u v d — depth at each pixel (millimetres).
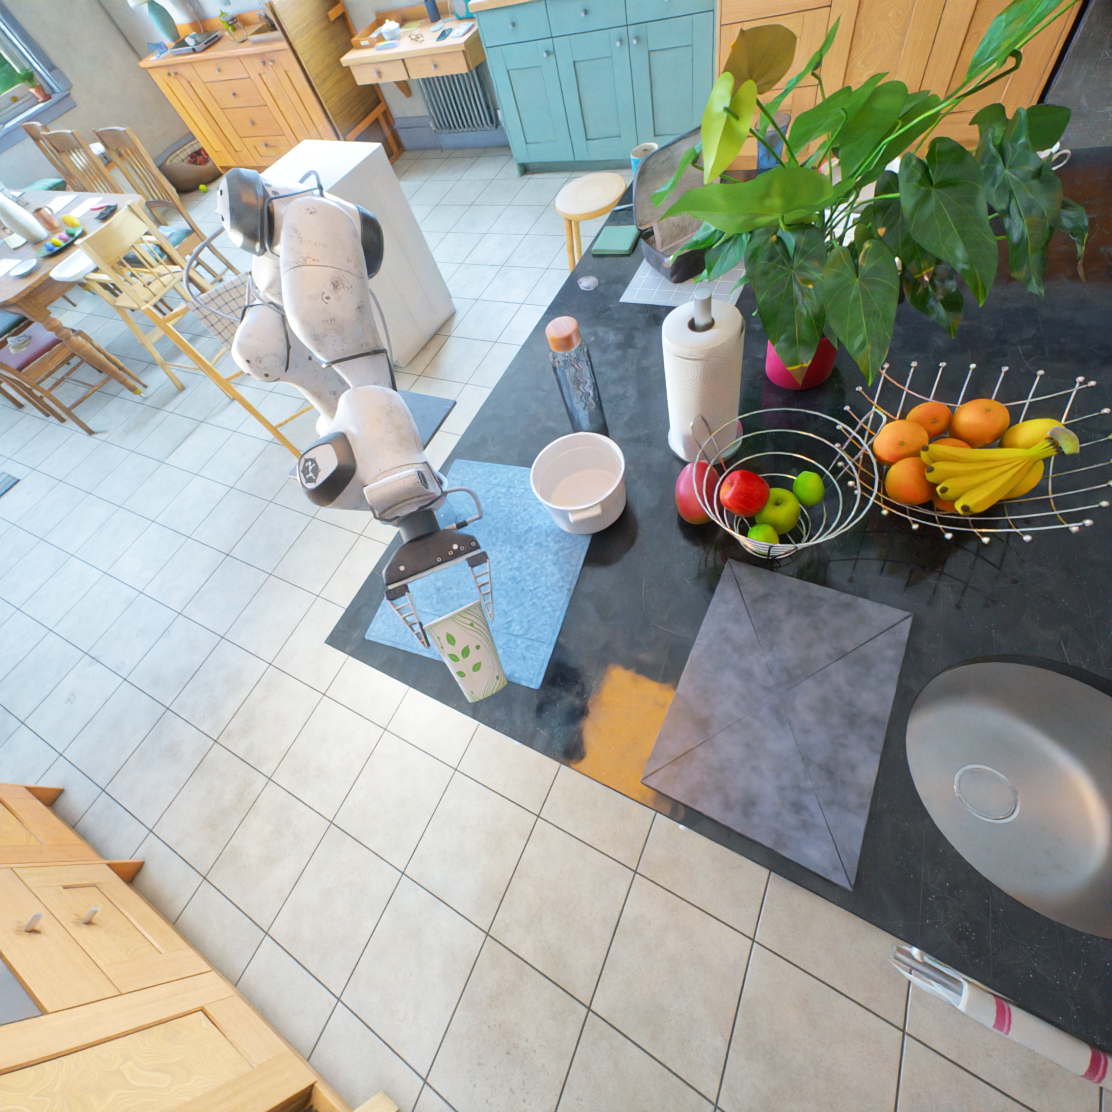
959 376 1009
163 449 3169
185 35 4594
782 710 770
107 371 3303
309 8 3734
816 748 735
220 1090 1172
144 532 2810
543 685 895
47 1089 1015
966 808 835
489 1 3049
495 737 1792
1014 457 775
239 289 1925
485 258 3403
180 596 2501
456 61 3388
